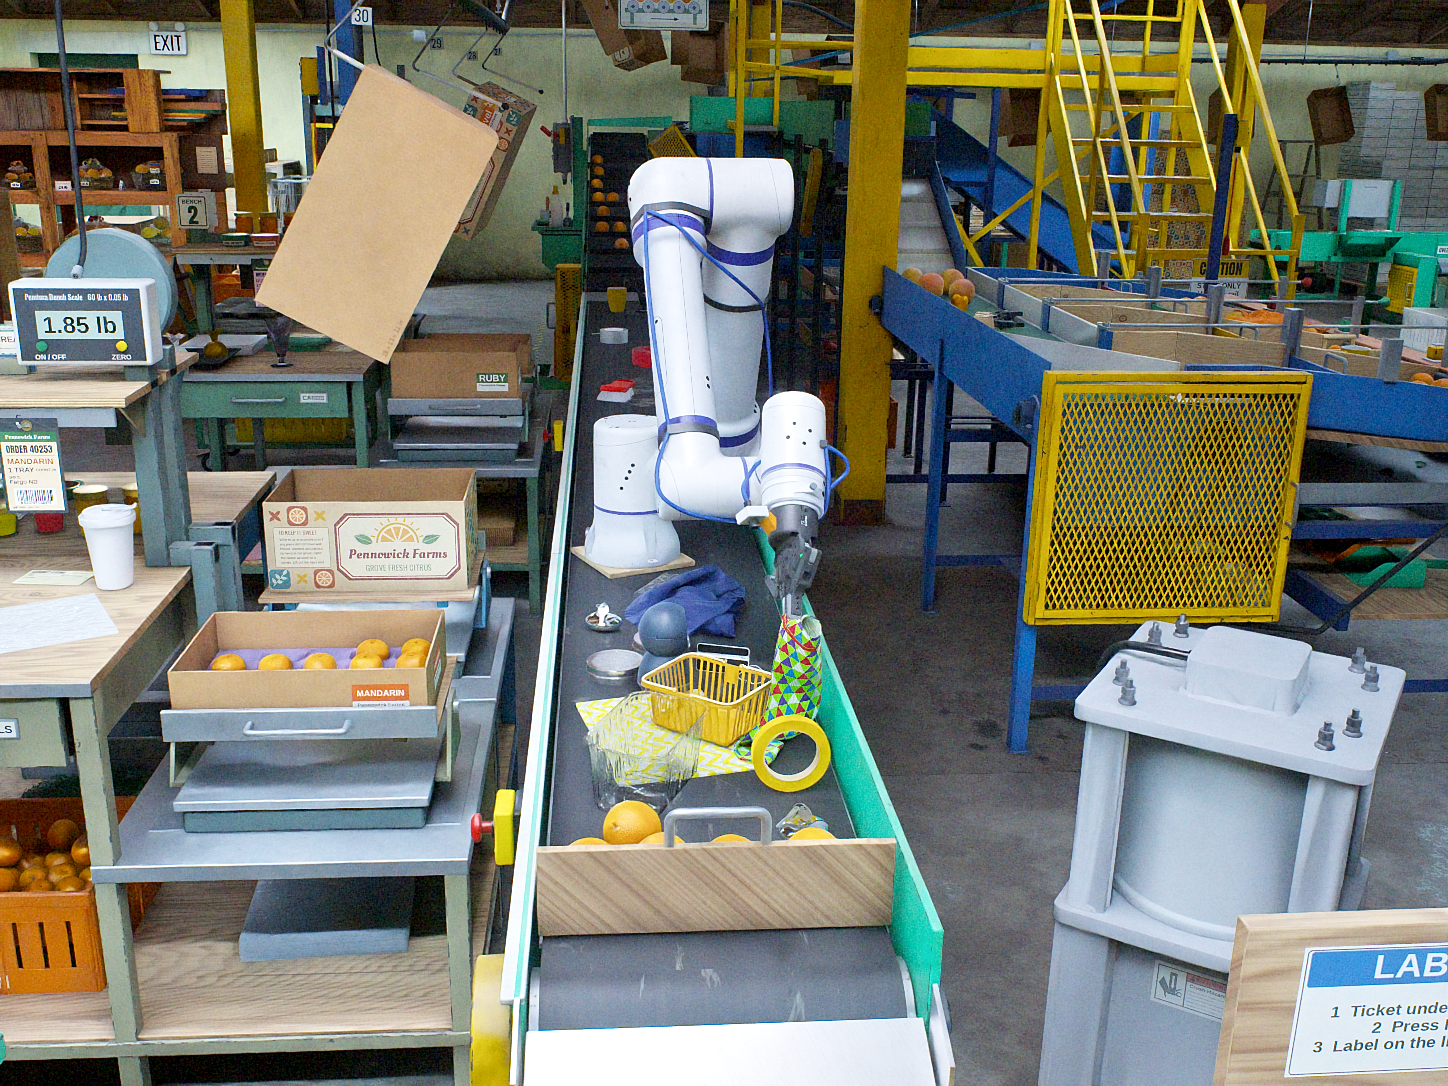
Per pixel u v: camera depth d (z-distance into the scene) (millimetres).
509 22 5712
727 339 2618
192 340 4908
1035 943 3003
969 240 8541
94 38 13069
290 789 2354
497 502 5478
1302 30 13937
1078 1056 2307
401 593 2990
